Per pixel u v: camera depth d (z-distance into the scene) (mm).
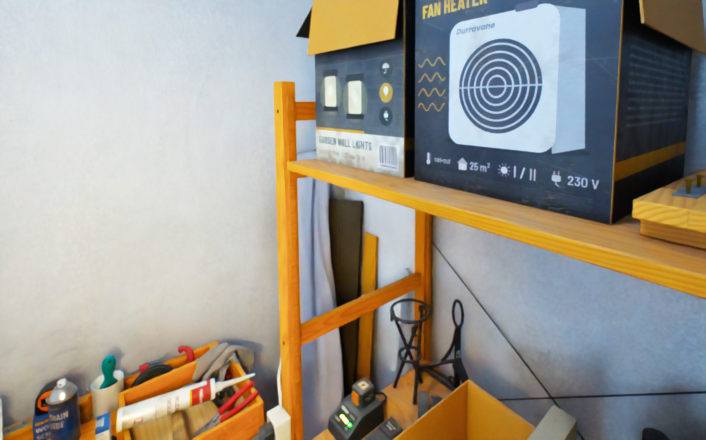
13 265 968
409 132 612
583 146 389
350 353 1414
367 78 666
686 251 308
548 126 418
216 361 1103
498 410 740
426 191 519
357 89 690
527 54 433
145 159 1154
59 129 1012
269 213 1444
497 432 745
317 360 1240
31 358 1002
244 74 1346
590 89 381
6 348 969
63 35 1003
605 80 370
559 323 872
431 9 547
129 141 1121
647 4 354
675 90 523
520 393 965
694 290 269
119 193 1114
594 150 381
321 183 1419
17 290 976
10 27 936
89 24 1038
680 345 696
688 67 571
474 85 494
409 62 601
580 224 377
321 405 1200
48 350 1024
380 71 638
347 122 720
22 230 974
